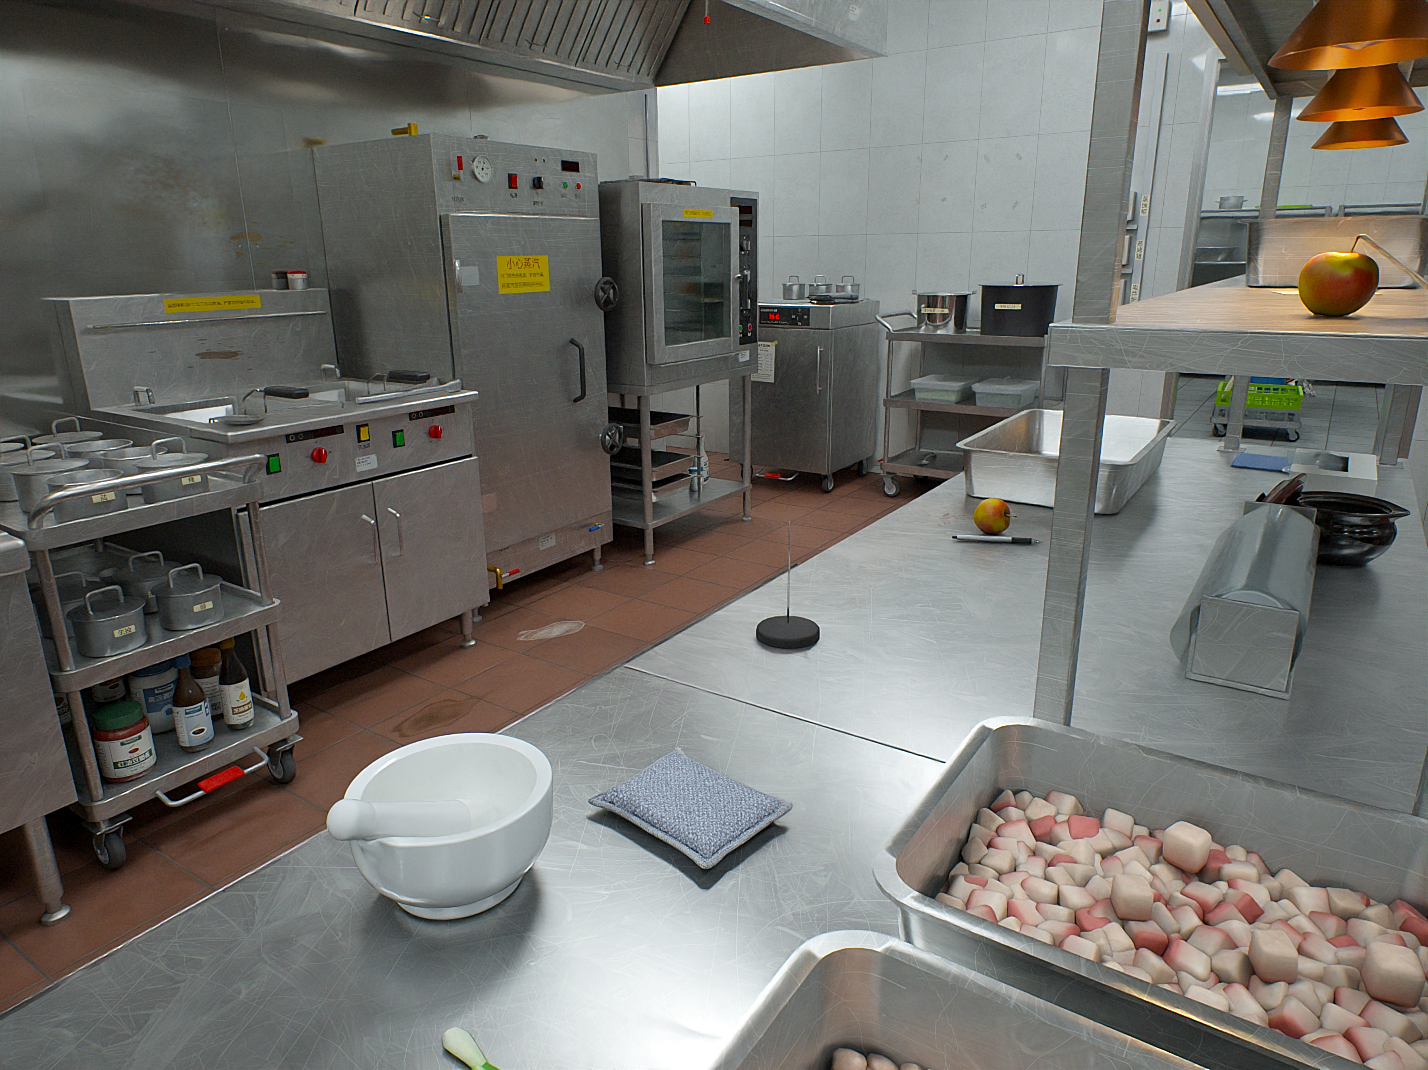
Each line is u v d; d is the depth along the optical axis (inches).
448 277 114.21
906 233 197.16
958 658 42.64
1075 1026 17.53
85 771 74.12
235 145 114.48
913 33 186.48
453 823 26.50
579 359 132.02
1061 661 34.03
